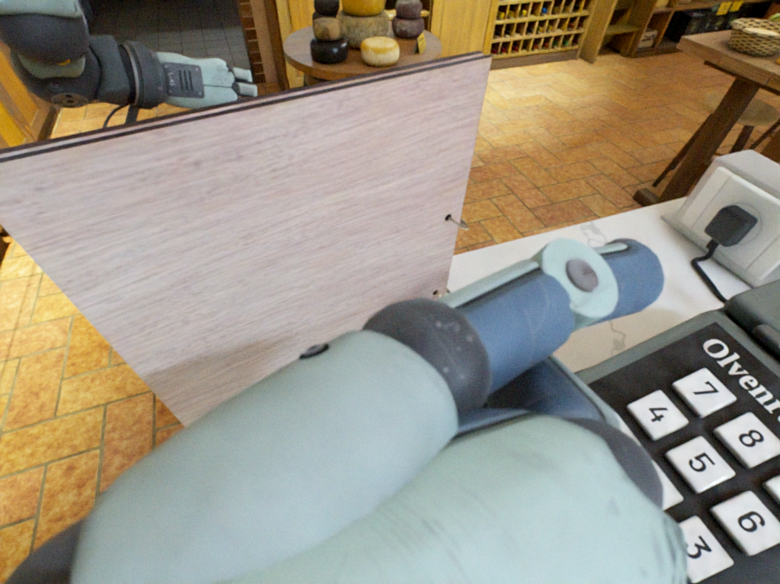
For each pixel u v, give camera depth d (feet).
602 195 7.242
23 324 5.137
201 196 0.584
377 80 0.608
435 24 9.190
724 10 11.757
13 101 6.996
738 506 0.586
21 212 0.482
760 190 1.479
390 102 0.640
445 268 1.061
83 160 0.479
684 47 5.399
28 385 4.574
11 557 3.492
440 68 0.646
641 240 1.785
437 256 1.003
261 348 0.889
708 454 0.630
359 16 4.535
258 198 0.634
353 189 0.721
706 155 5.854
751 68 4.762
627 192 7.318
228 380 0.905
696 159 5.976
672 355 0.741
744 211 1.513
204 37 12.490
